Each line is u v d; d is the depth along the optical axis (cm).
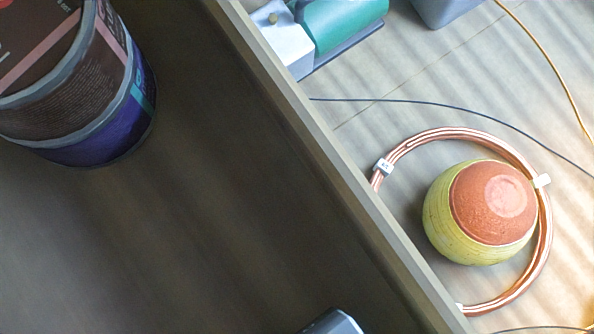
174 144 27.4
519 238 93.1
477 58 115.1
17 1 18.7
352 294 26.3
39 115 19.5
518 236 92.8
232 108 27.8
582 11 117.1
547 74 114.7
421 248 108.3
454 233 94.9
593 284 107.5
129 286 26.2
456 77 114.4
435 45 115.5
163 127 27.6
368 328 26.0
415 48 115.4
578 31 116.3
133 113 24.6
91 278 26.3
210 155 27.3
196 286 26.3
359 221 22.7
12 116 18.9
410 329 26.0
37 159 27.2
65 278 26.3
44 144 22.4
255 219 26.8
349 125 112.4
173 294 26.2
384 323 26.0
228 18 23.8
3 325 25.9
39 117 19.6
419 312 23.0
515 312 106.4
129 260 26.4
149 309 26.1
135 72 23.7
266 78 23.5
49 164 27.2
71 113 20.5
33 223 26.7
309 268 26.5
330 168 22.9
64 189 27.0
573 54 115.5
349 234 26.7
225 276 26.4
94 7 18.7
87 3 18.4
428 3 109.6
